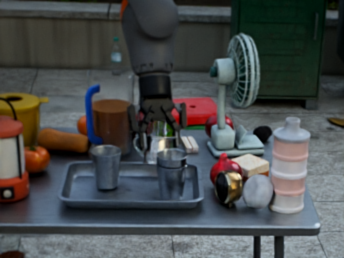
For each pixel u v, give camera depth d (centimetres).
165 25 187.0
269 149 223.2
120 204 185.3
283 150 182.2
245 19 464.5
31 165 197.7
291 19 466.0
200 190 190.5
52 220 180.3
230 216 186.0
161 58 190.9
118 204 185.3
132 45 191.4
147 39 189.2
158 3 185.6
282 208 188.2
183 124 196.9
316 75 482.2
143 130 193.3
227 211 188.2
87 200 183.0
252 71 202.8
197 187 194.2
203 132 232.4
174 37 193.4
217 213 187.1
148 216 184.1
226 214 186.8
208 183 201.5
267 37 469.7
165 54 191.4
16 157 184.0
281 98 487.2
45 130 212.3
